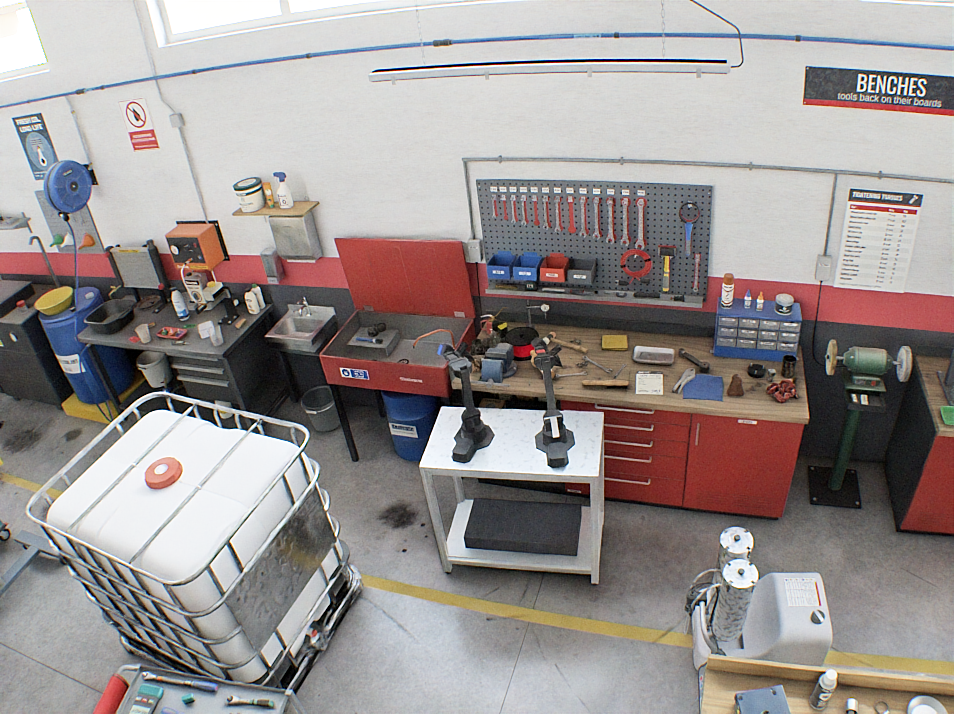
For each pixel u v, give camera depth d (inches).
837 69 117.19
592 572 143.79
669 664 127.86
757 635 120.87
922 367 139.55
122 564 102.95
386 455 189.81
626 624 137.13
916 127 117.92
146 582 107.23
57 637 143.92
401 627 142.50
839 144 125.26
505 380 153.41
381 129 154.74
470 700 126.51
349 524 169.37
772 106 125.66
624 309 162.91
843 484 159.21
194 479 121.01
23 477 195.41
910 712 79.53
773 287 147.54
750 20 117.73
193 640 115.04
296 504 124.13
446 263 166.25
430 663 134.41
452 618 143.33
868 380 137.52
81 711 127.37
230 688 96.65
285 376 208.60
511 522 151.94
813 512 154.57
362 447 193.64
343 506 174.84
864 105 119.14
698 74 93.37
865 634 125.33
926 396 132.96
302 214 165.58
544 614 141.75
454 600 147.27
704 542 152.31
